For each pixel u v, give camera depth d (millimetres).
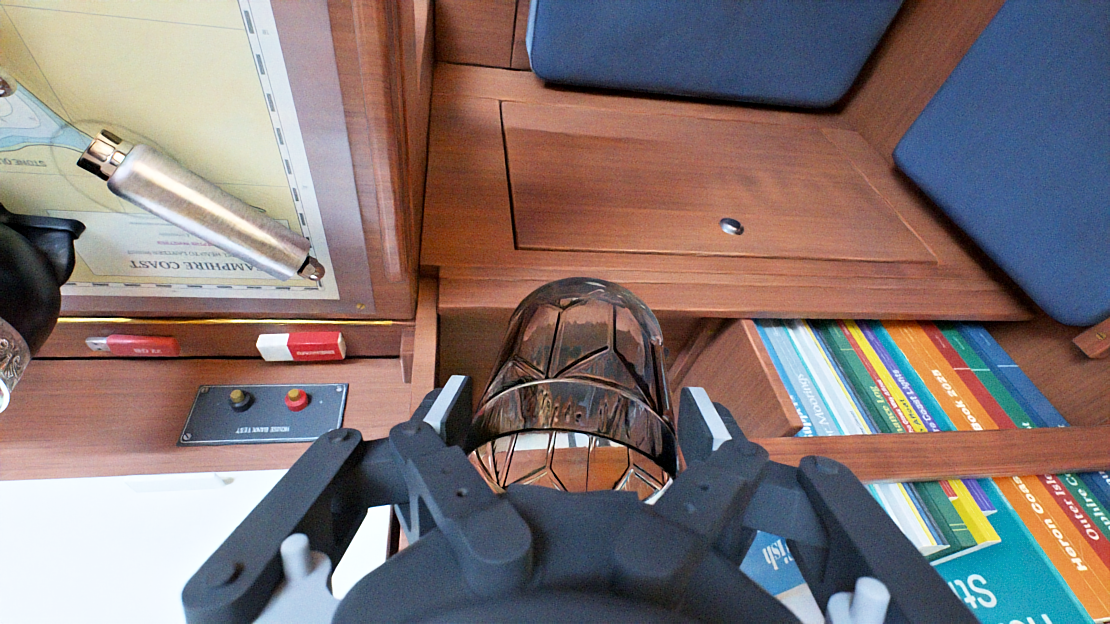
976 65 483
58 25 215
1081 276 400
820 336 454
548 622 52
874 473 334
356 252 332
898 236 519
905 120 609
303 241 300
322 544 113
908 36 607
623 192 499
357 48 214
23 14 211
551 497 113
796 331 452
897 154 568
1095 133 392
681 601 85
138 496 285
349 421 381
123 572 260
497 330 445
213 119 254
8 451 332
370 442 141
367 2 197
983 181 475
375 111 231
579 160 527
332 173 285
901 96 615
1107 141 385
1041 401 432
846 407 396
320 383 395
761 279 440
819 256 476
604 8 547
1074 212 405
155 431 355
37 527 268
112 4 212
